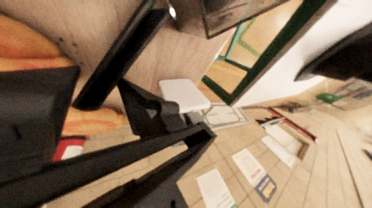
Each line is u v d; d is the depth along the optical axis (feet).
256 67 0.738
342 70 0.693
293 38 0.508
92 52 0.331
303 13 0.456
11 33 0.201
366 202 4.797
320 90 15.507
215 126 5.027
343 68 0.683
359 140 18.925
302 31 0.472
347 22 0.482
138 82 0.501
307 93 14.311
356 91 16.763
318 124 16.814
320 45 0.585
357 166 8.064
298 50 0.561
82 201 1.836
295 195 3.642
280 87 1.046
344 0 0.371
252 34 2.916
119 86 0.288
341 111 46.016
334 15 0.419
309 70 0.817
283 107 17.443
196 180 2.832
